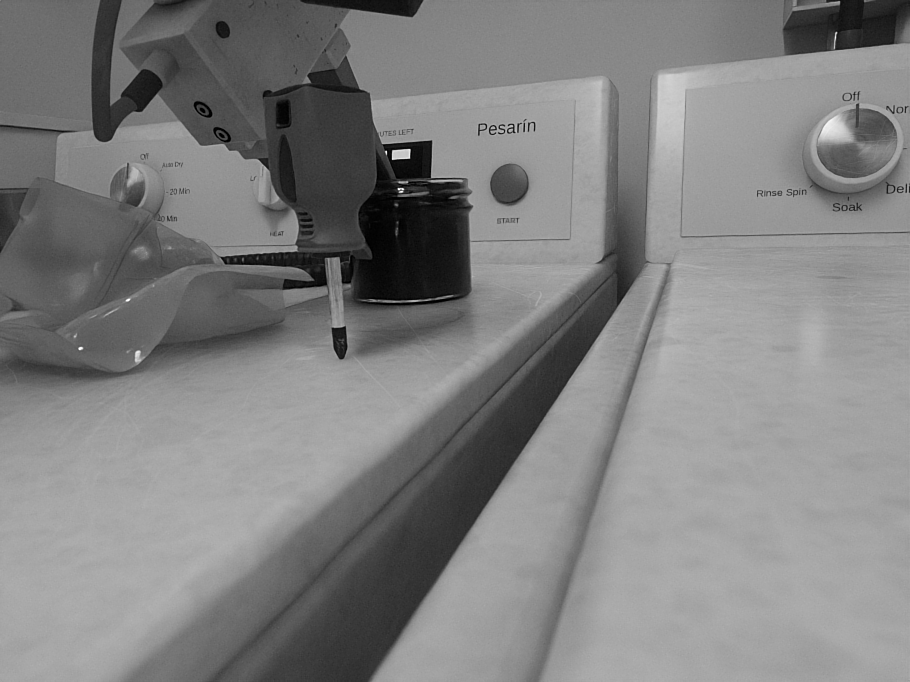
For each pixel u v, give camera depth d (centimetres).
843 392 13.6
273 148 22.9
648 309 33.5
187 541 11.8
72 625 9.5
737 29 70.1
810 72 51.2
